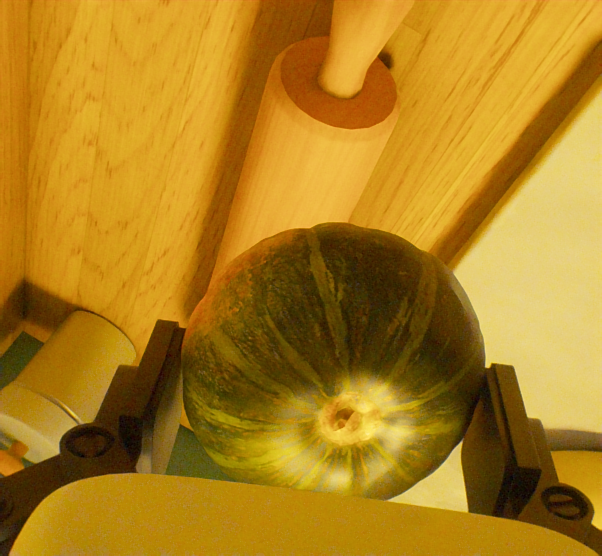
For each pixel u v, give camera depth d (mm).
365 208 404
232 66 374
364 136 311
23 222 552
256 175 344
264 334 180
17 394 565
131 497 139
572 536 164
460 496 534
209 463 688
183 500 140
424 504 565
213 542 133
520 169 346
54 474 169
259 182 345
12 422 556
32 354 688
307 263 184
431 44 321
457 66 323
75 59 416
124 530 133
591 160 305
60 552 129
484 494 193
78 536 132
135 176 466
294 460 190
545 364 401
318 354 179
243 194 363
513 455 181
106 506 137
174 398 204
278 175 333
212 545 132
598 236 330
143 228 501
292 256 186
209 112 402
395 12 275
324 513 141
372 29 282
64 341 594
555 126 324
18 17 399
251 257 191
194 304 540
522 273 363
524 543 141
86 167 480
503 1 296
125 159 459
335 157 316
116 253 536
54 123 463
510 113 328
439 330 186
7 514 158
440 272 193
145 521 135
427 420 191
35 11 404
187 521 136
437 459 201
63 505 137
